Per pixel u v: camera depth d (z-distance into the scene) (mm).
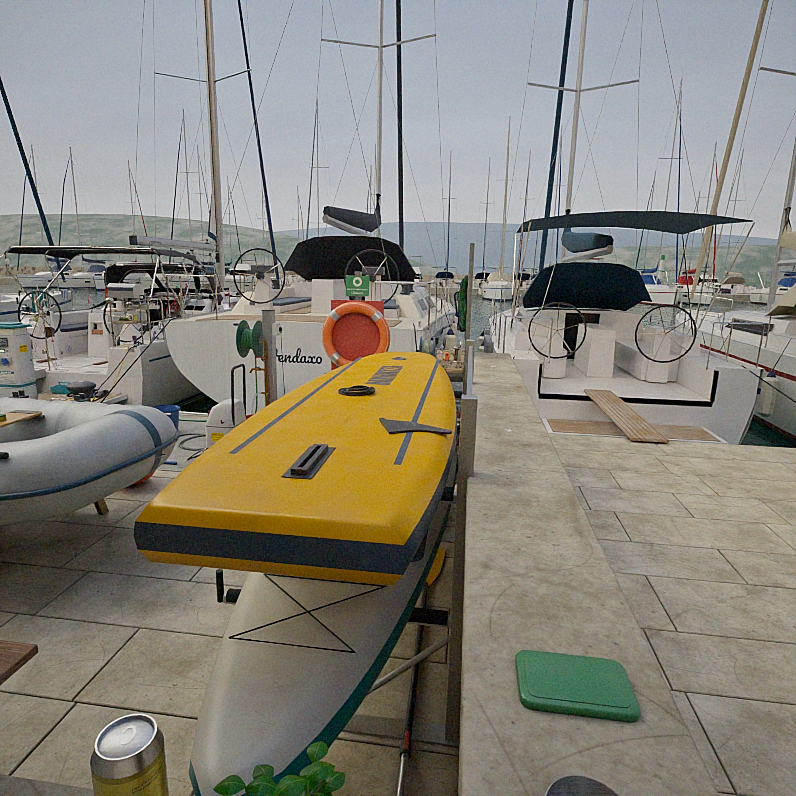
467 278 4119
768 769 1856
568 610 1036
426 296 11776
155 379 8745
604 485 4353
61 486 2581
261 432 1786
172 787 1751
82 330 10521
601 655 915
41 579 2898
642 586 2941
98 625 2535
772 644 2493
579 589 1106
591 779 640
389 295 11268
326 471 1451
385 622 1572
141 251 10653
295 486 1346
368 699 2127
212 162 14069
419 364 3178
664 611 2725
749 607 2771
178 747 1898
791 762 1885
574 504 1518
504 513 1452
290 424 1888
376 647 1483
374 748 1909
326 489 1331
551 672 853
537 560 1216
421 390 2475
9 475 2520
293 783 416
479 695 823
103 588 2828
